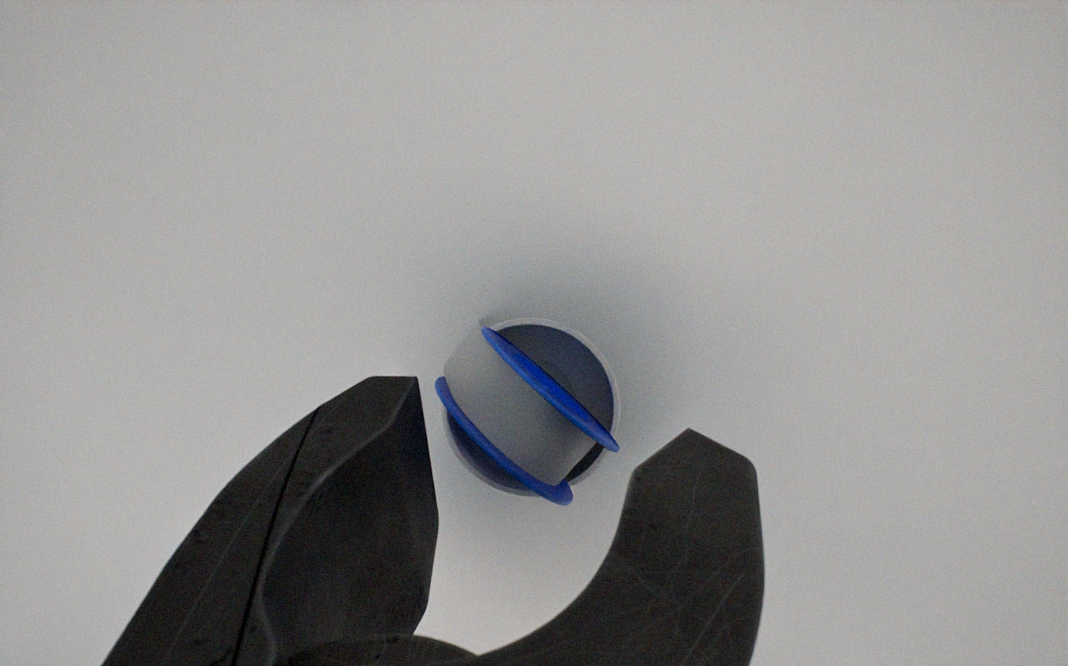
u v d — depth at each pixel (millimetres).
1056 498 202
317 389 216
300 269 215
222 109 216
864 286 204
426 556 164
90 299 220
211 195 217
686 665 78
